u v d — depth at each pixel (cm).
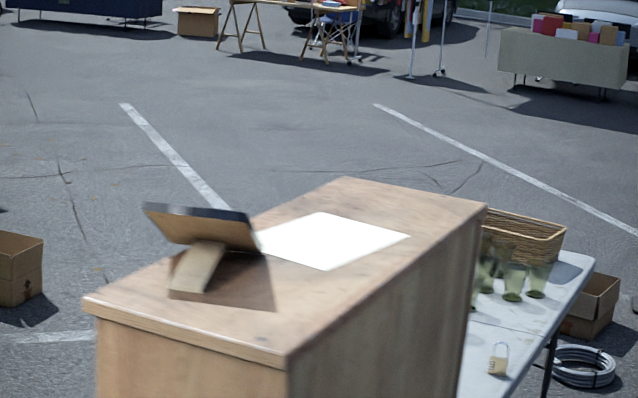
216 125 915.3
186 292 128.3
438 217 171.3
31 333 442.6
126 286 128.4
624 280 581.6
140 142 826.4
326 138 897.9
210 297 127.4
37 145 789.5
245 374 117.0
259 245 141.5
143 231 600.1
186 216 129.8
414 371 163.2
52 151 774.0
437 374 177.0
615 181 831.4
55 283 505.0
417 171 804.8
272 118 967.0
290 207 170.0
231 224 130.5
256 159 800.0
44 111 921.3
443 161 847.5
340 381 132.2
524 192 767.7
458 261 174.6
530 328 301.4
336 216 166.7
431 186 761.7
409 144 902.3
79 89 1044.5
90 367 415.8
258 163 787.7
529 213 709.9
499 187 776.4
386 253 150.3
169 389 122.4
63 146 792.7
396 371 154.1
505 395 257.1
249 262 141.5
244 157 803.4
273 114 987.0
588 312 482.4
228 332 117.1
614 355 471.3
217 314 122.2
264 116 973.6
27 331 444.3
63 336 443.3
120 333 123.8
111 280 516.8
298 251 147.7
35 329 447.4
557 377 438.6
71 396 388.6
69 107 947.5
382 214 170.4
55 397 386.1
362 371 139.5
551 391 428.6
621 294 557.3
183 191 692.7
